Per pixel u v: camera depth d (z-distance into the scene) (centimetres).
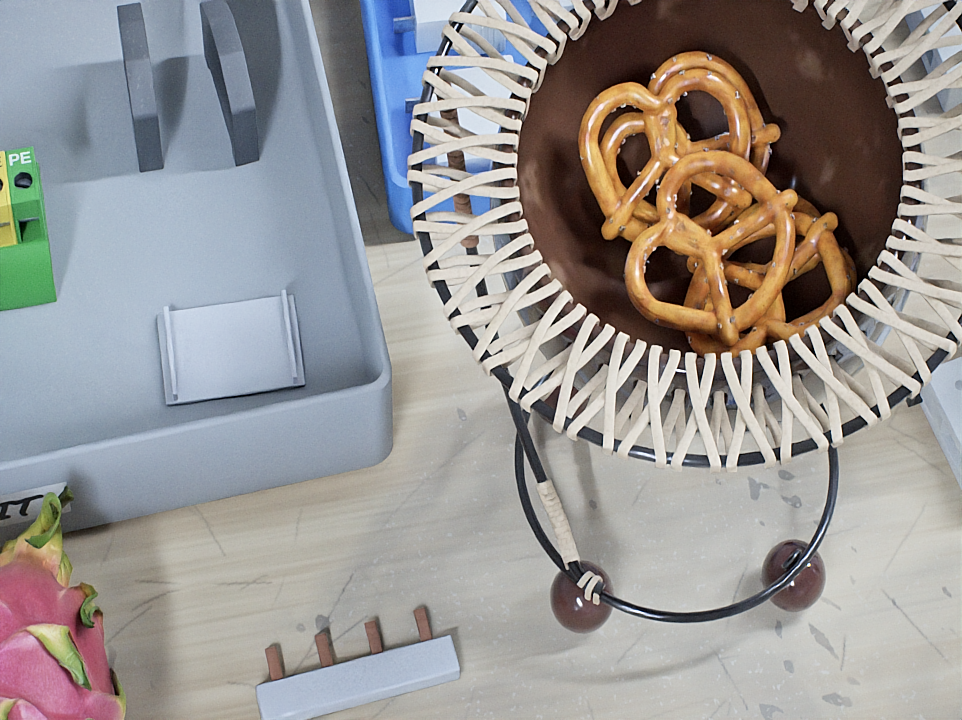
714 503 101.4
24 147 108.0
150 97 105.0
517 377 83.6
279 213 106.7
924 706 97.7
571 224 92.4
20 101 109.0
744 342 88.7
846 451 102.5
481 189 86.2
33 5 111.2
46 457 96.4
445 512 101.1
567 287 91.5
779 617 99.3
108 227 106.3
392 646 98.6
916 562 100.4
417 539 100.6
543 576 100.0
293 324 104.1
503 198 86.2
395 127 108.6
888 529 101.0
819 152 92.3
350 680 97.2
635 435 82.6
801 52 91.4
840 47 90.0
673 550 100.5
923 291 83.8
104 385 103.1
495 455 102.2
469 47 88.0
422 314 105.0
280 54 110.2
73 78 109.5
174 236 106.1
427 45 109.9
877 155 90.5
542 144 91.4
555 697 97.8
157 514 101.0
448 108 87.2
